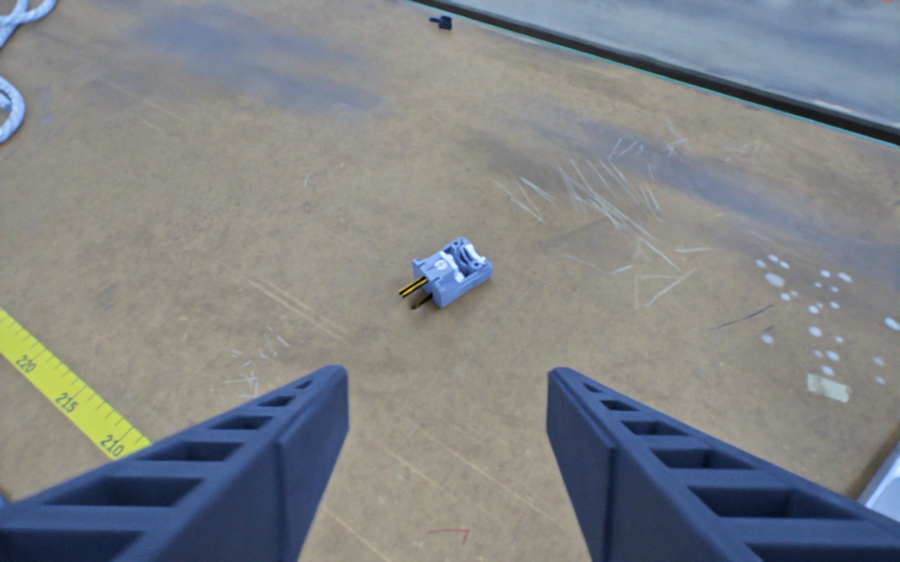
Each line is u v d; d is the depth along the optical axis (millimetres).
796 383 284
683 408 278
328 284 338
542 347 304
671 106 438
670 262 338
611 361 297
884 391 279
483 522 248
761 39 495
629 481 57
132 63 514
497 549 241
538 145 414
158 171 413
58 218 385
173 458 59
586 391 82
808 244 342
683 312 314
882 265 330
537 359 299
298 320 322
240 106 462
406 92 465
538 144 415
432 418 280
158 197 395
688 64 474
